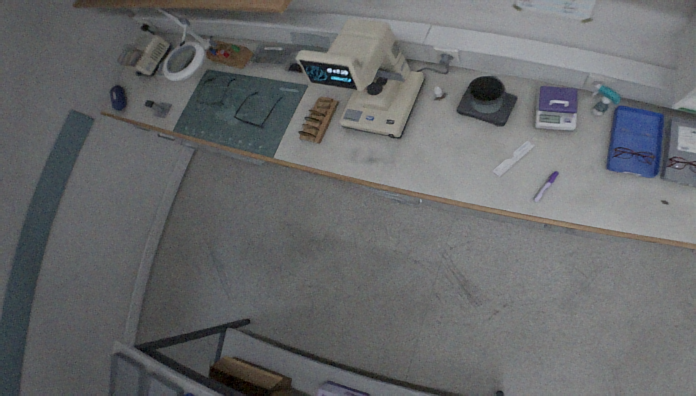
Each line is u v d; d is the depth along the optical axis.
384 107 1.103
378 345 1.721
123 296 1.574
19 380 0.807
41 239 1.050
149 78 1.263
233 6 0.839
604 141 1.173
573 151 1.160
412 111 1.203
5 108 0.834
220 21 1.194
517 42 1.142
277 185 2.013
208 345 1.659
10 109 0.858
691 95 0.796
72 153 1.202
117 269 1.540
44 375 0.952
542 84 1.241
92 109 1.284
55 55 1.010
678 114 1.210
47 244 1.091
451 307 1.803
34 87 0.949
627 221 1.085
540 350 1.726
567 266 1.882
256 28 1.207
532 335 1.755
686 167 1.138
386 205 1.986
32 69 0.918
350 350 1.705
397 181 1.123
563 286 1.845
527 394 1.639
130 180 1.609
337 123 1.188
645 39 1.006
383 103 1.088
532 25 1.071
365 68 0.863
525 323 1.777
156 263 1.814
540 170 1.139
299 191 2.004
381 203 1.989
